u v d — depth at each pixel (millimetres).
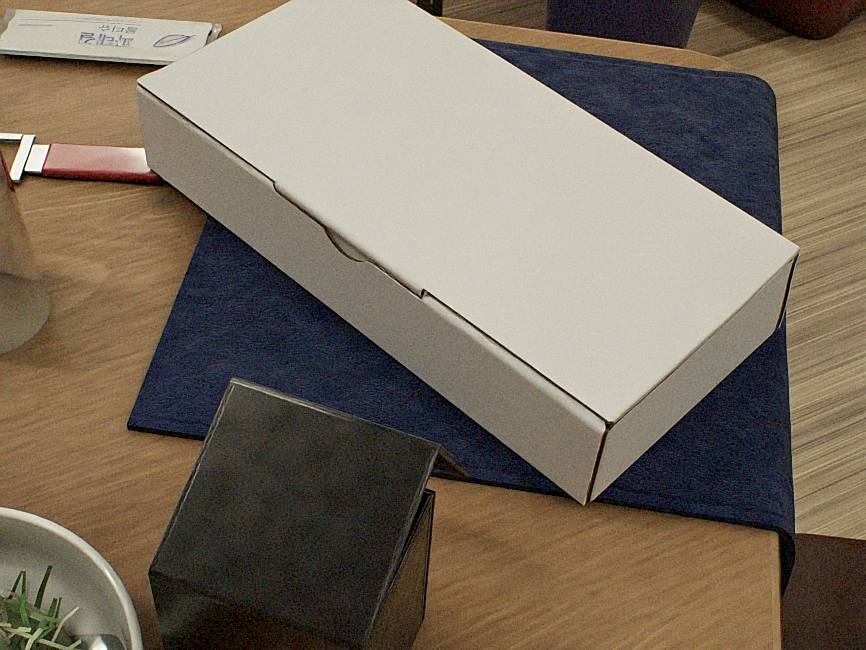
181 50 781
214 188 668
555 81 785
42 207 697
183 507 450
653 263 601
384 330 623
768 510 586
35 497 577
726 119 767
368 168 632
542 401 559
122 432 602
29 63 778
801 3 2033
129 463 591
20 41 779
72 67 777
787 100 1975
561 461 574
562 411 552
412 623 518
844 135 1927
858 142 1918
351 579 437
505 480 590
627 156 649
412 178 629
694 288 592
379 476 448
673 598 559
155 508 576
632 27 1833
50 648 501
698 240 613
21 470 586
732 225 621
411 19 714
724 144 752
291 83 672
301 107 660
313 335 642
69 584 533
